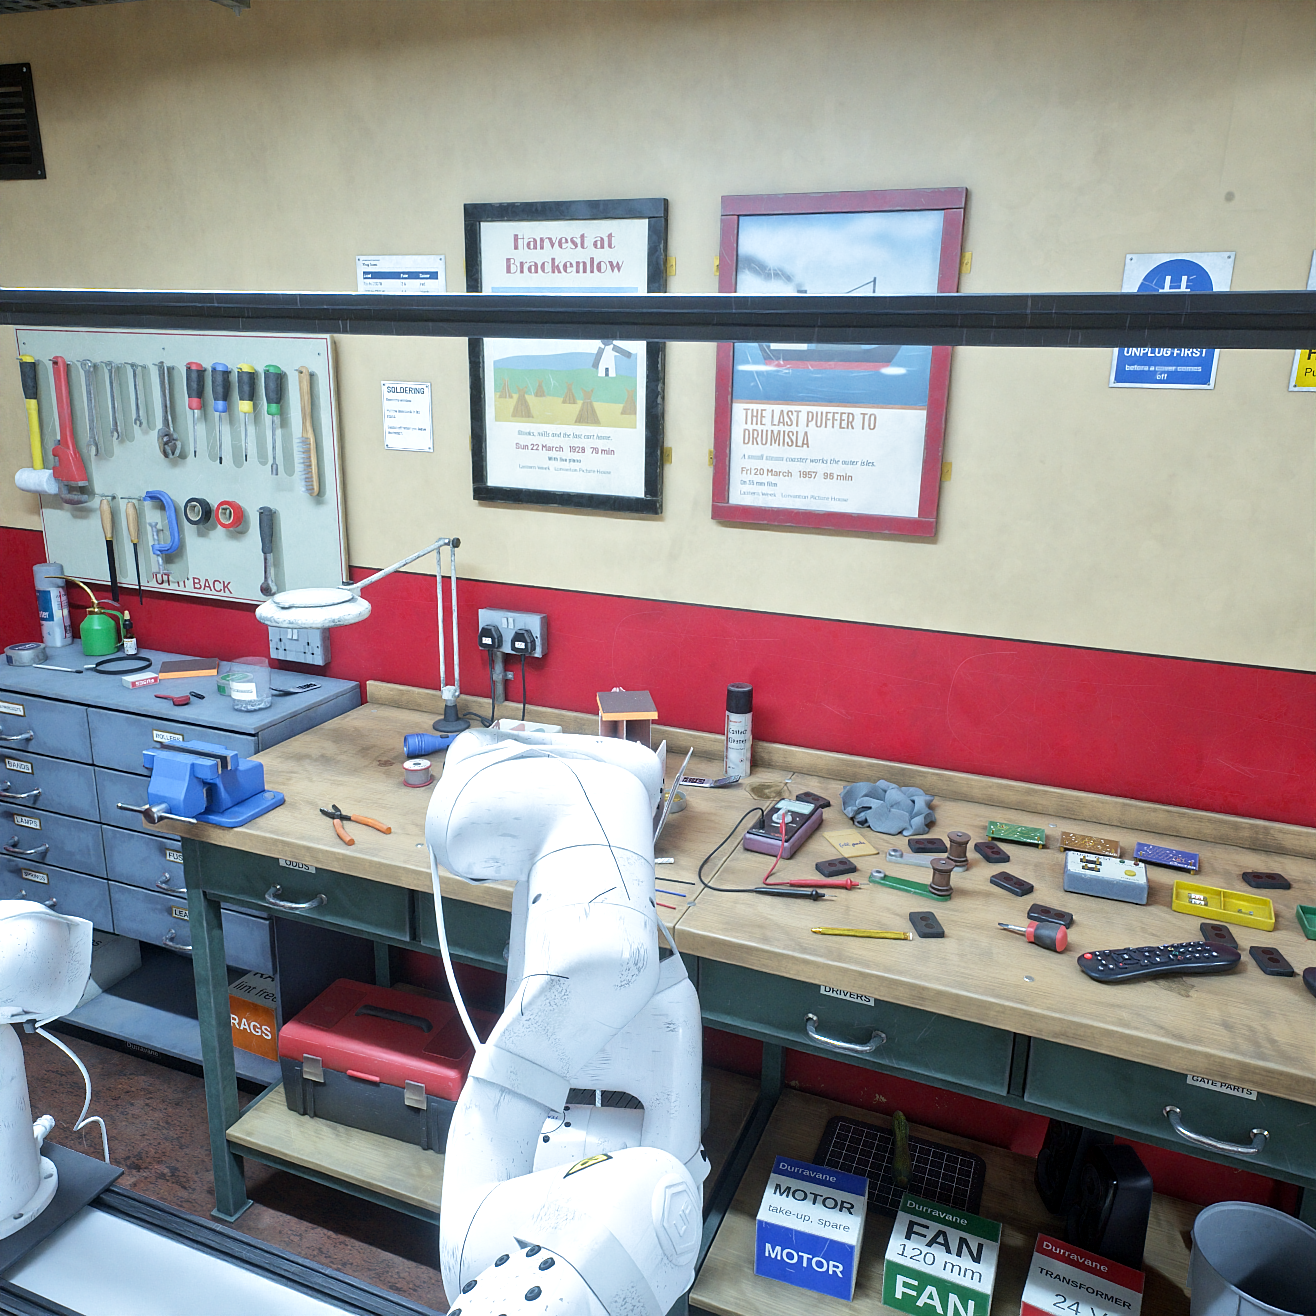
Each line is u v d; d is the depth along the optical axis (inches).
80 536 105.35
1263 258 64.85
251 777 75.44
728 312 27.70
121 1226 46.49
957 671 77.53
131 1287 43.61
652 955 26.39
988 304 25.18
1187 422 68.34
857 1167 80.51
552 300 29.30
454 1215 23.39
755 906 63.47
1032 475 72.48
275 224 90.02
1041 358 70.58
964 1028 57.86
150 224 94.77
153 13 89.54
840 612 79.73
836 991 60.23
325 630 97.72
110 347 98.24
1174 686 72.34
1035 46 66.64
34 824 98.95
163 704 91.33
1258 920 62.13
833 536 78.56
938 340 25.78
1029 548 73.67
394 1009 86.35
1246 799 72.37
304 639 97.78
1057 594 73.70
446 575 92.03
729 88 73.89
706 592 83.38
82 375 100.28
